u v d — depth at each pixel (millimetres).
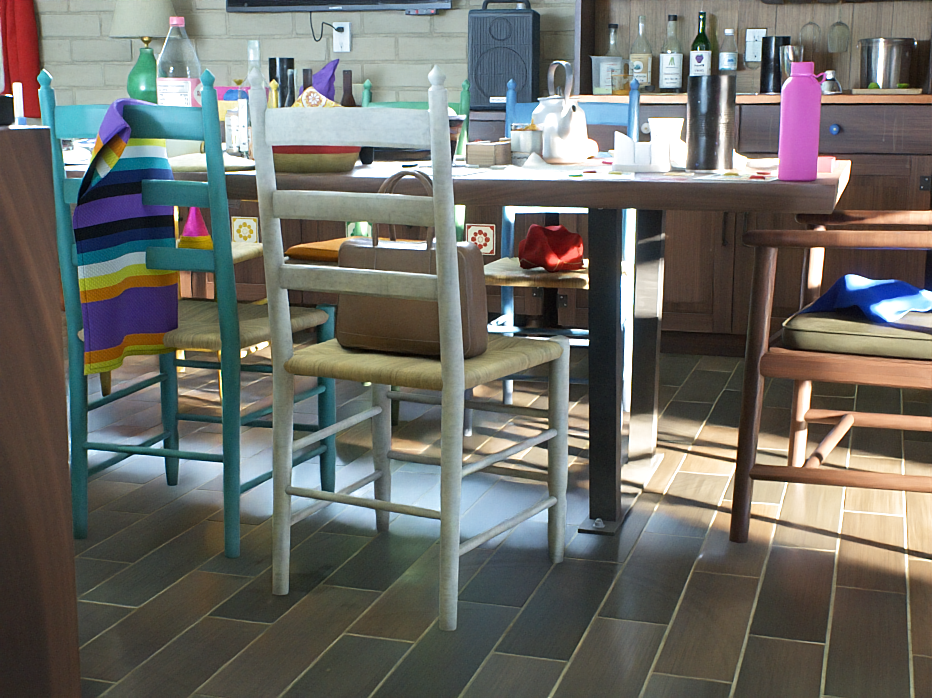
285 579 2509
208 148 2541
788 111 2512
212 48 5633
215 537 2837
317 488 3189
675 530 2884
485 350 2469
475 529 2889
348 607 2451
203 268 2620
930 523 2937
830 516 2983
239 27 5581
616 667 2196
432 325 2424
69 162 3177
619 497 2933
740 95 4549
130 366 4619
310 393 2960
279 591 2508
